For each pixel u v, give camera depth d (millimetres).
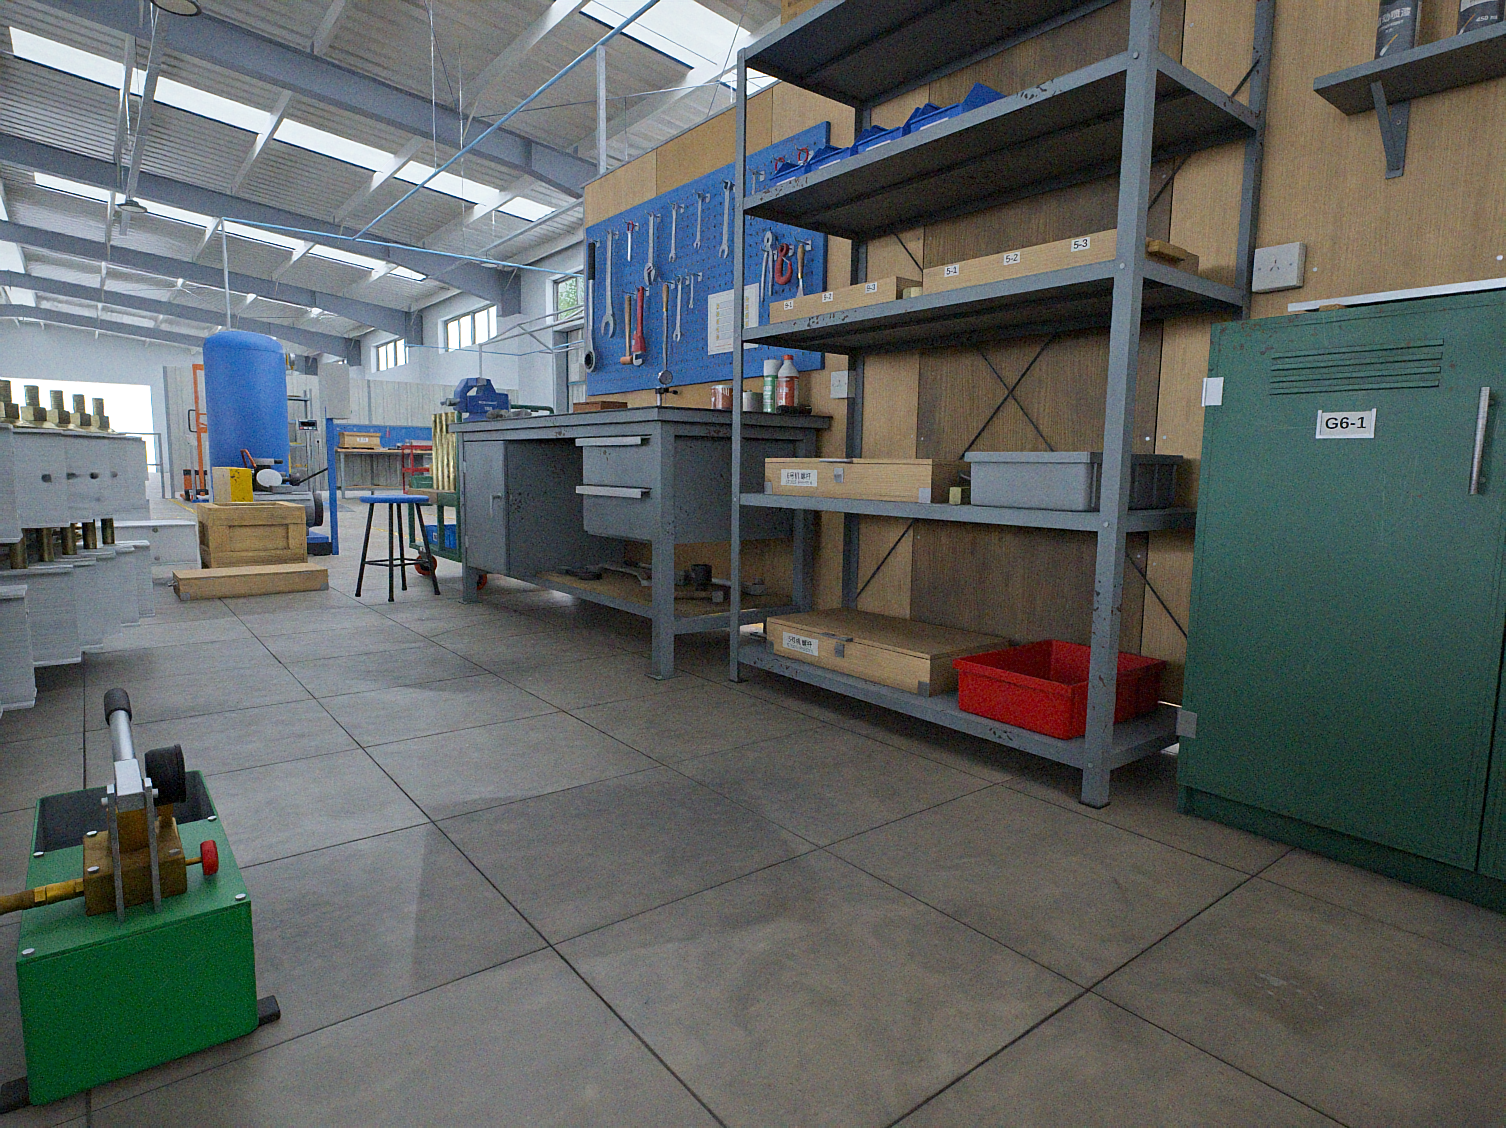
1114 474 1576
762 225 3066
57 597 2221
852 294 2177
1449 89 1549
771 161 3041
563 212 10984
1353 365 1346
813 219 2523
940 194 2320
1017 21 2172
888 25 2202
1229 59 1836
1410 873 1360
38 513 2179
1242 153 1828
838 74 2483
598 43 3995
